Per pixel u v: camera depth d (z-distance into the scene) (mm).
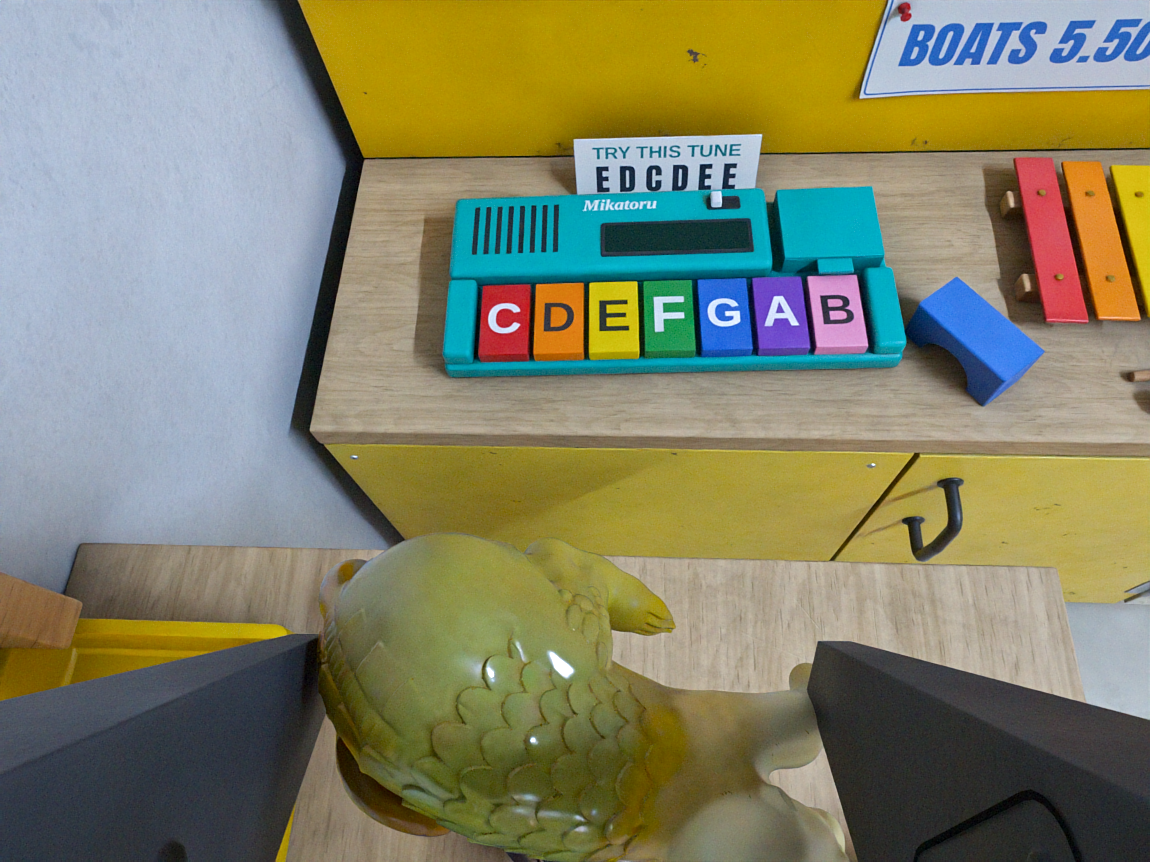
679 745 111
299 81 667
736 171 672
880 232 616
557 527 808
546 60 628
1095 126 664
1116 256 614
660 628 138
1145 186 640
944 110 656
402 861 337
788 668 360
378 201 711
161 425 480
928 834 85
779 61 620
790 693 127
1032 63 609
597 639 113
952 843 79
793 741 121
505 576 113
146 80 462
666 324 602
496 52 624
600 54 621
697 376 617
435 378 631
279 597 389
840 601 372
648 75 637
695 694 121
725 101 657
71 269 403
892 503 705
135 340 454
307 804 349
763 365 603
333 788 351
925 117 663
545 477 684
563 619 112
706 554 871
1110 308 596
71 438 404
